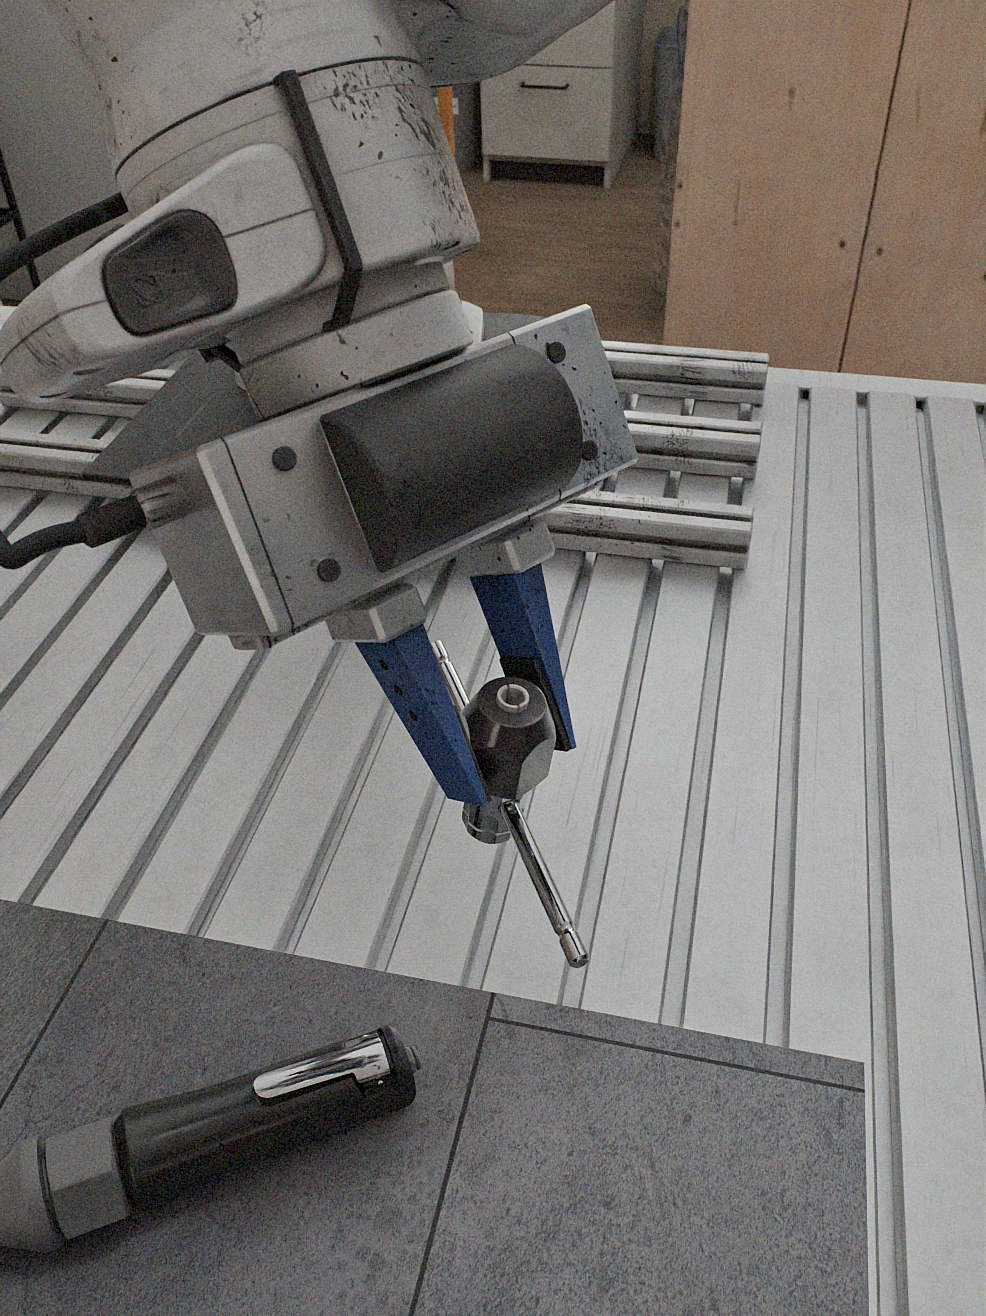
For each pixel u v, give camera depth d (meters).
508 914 0.532
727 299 1.576
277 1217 0.430
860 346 1.517
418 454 0.282
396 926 0.543
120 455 0.785
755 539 0.753
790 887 0.545
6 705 0.650
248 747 0.620
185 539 0.300
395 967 0.512
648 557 0.737
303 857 0.561
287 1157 0.447
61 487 0.814
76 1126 0.459
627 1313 0.402
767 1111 0.456
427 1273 0.414
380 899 0.541
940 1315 0.399
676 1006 0.507
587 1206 0.430
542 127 3.585
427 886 0.546
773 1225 0.423
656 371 0.887
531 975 0.507
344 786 0.597
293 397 0.299
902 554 0.736
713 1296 0.405
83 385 0.289
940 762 0.598
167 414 0.827
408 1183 0.438
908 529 0.757
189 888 0.549
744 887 0.540
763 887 0.540
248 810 0.587
